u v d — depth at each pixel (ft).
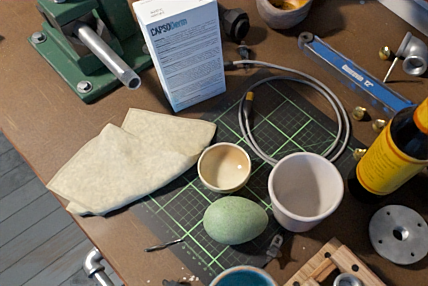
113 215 1.447
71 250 4.254
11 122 1.588
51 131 1.580
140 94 1.679
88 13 1.520
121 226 1.431
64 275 4.141
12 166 4.630
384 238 1.402
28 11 1.837
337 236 1.457
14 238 4.279
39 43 1.704
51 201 4.475
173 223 1.433
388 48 1.782
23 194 4.493
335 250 1.379
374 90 1.688
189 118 1.642
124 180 1.446
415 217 1.443
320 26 1.900
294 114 1.664
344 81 1.735
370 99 1.687
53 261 4.196
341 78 1.737
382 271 1.410
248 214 1.274
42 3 1.457
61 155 1.538
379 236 1.405
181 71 1.451
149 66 1.744
